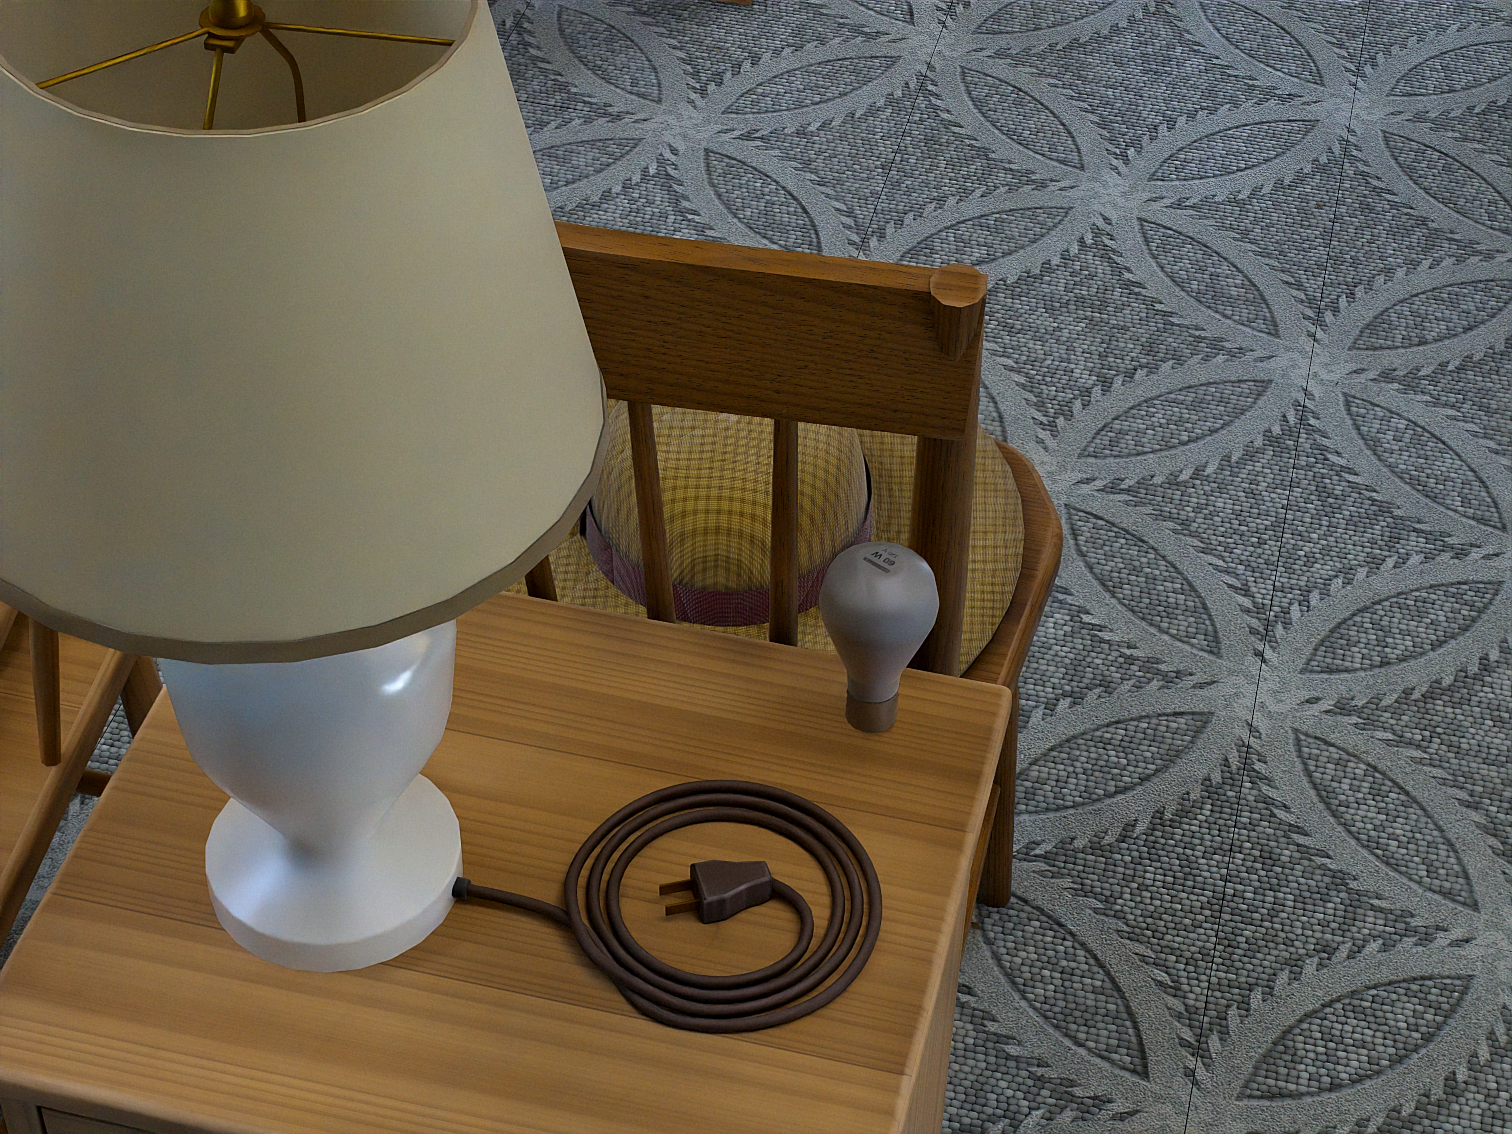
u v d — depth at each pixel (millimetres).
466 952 1295
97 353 983
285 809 1212
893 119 2978
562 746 1392
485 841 1345
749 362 1283
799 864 1338
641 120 2967
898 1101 1239
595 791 1370
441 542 1044
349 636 1042
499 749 1389
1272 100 3020
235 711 1168
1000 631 1760
